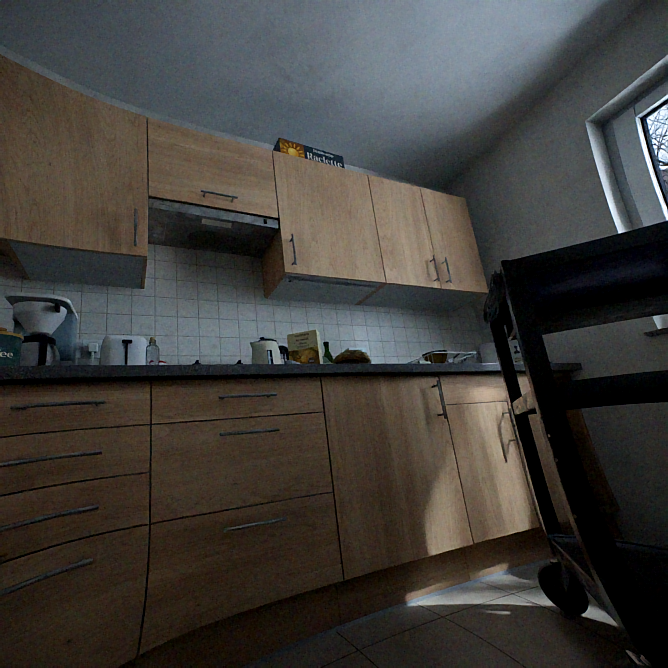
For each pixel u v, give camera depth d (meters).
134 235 1.588
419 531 1.503
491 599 1.460
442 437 1.687
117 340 1.470
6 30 1.957
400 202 2.412
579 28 2.202
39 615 1.014
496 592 1.515
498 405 1.891
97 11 1.854
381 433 1.562
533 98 2.477
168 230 1.888
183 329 1.926
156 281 1.940
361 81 2.187
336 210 2.163
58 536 1.052
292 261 1.933
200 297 2.013
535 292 1.433
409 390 1.687
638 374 1.005
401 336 2.518
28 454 1.073
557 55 2.280
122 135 1.745
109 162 1.681
